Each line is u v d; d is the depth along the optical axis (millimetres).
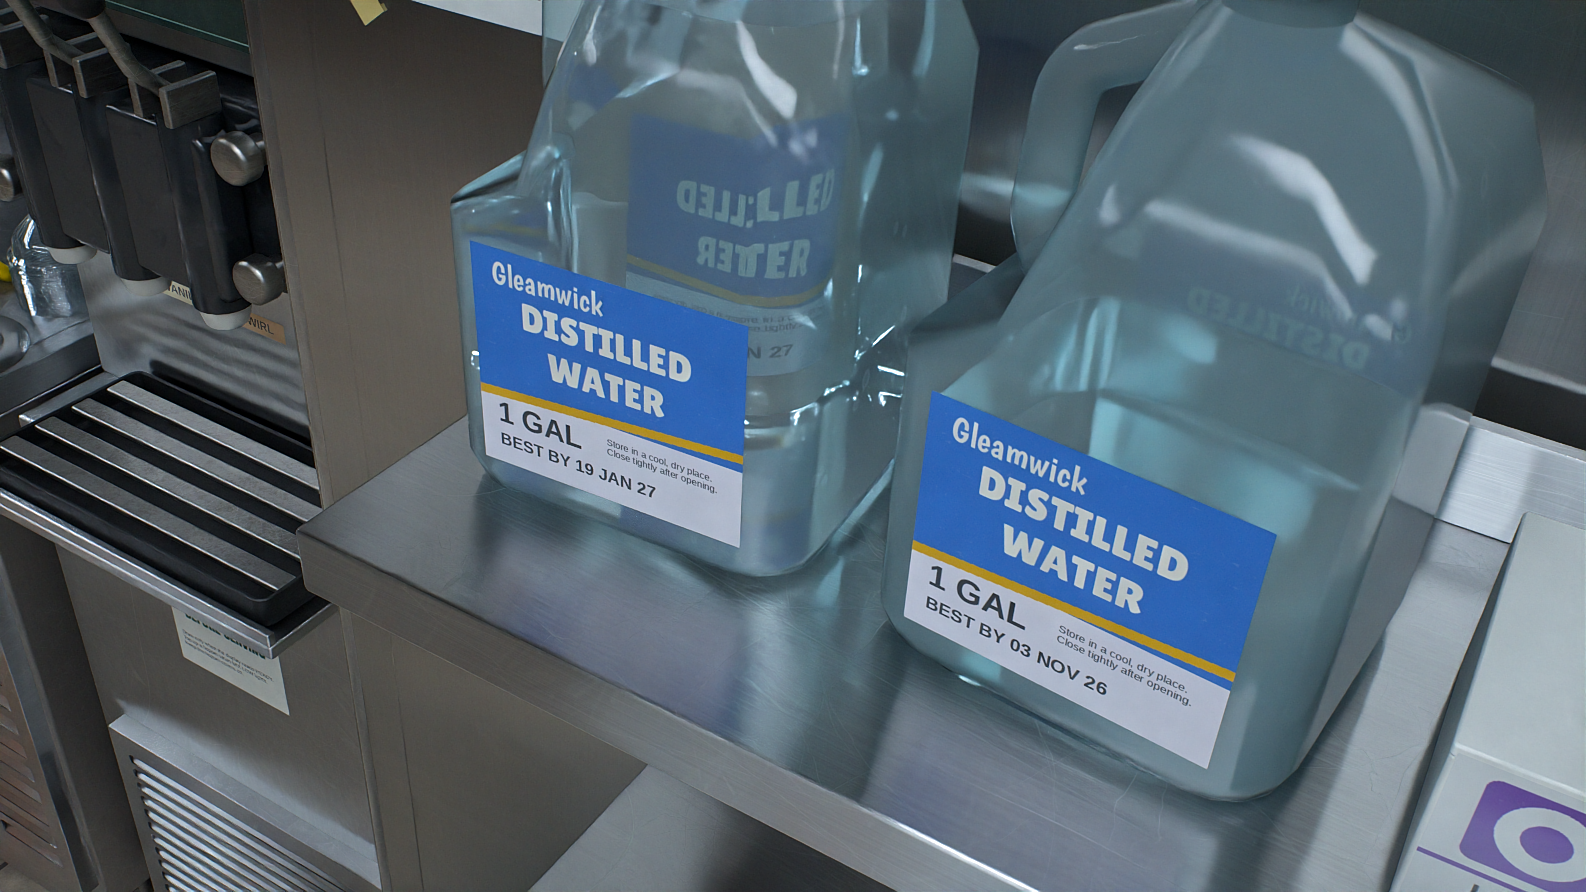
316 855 1563
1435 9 543
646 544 564
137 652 1609
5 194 1278
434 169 854
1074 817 466
